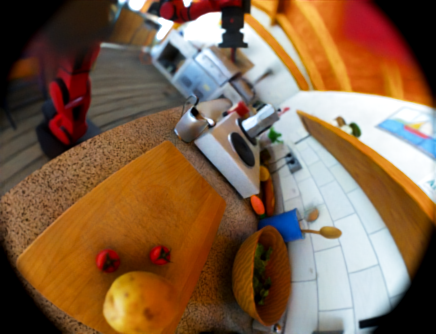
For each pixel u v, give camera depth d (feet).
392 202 0.399
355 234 0.722
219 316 0.491
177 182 0.780
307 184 1.785
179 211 0.689
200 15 0.888
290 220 1.106
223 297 0.606
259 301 0.601
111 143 0.600
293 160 2.215
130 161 0.660
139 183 0.585
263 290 0.680
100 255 0.262
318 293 0.586
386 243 0.389
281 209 1.794
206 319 0.435
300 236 0.985
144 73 5.565
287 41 5.225
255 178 1.348
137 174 0.598
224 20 0.834
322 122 1.579
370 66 1.432
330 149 1.704
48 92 1.479
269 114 1.658
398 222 0.314
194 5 0.752
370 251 0.484
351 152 0.969
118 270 0.314
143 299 0.202
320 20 1.895
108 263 0.259
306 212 1.310
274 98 7.876
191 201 0.790
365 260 0.473
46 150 1.190
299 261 1.004
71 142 1.522
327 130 1.438
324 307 0.440
